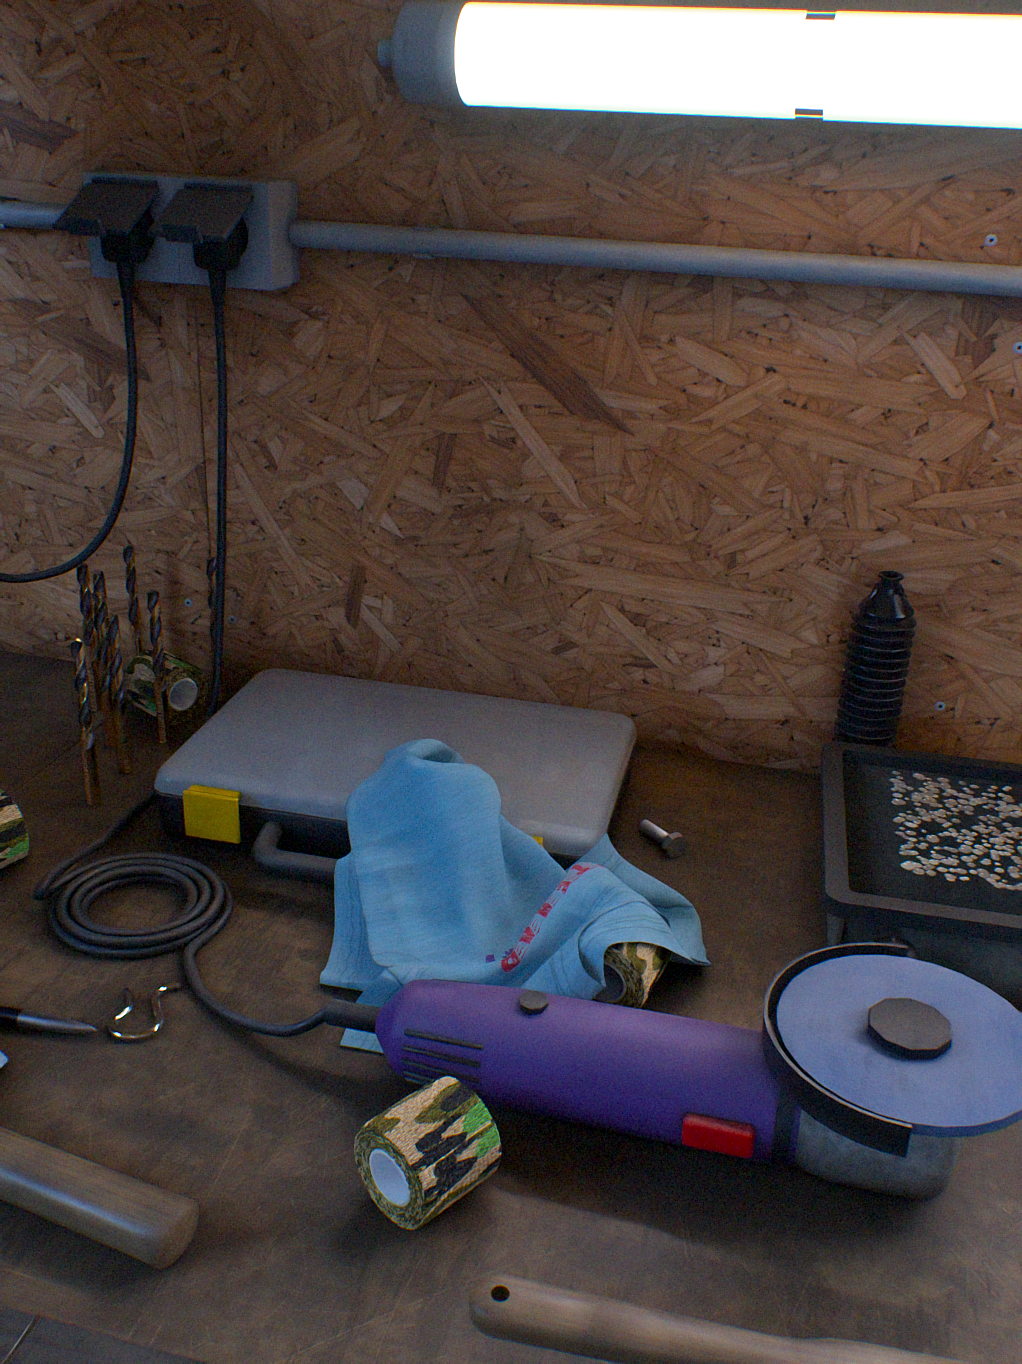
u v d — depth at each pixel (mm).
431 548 1064
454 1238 607
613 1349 515
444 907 806
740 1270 596
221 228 897
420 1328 562
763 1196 638
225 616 1140
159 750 1044
